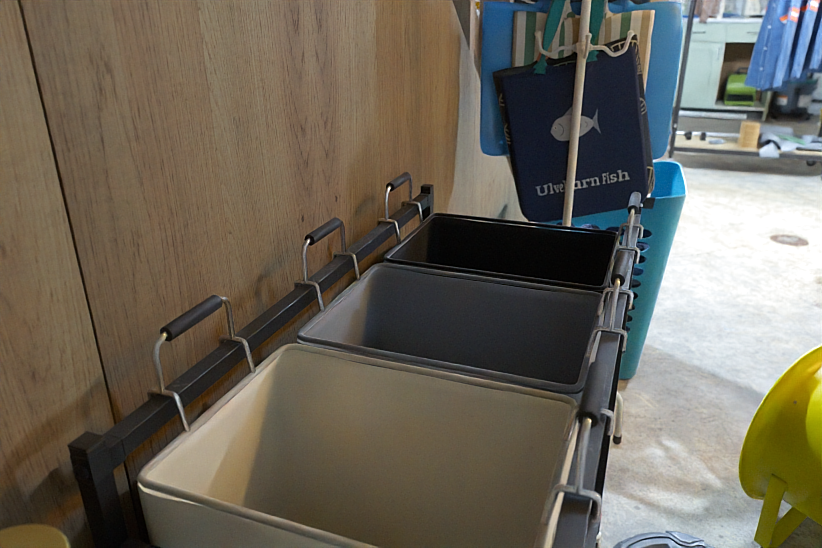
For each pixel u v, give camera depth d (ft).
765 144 13.634
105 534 1.697
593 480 1.535
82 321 1.767
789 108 19.712
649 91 4.665
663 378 6.450
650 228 5.619
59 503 1.776
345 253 2.871
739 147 13.682
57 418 1.732
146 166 1.914
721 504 4.843
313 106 2.781
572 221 5.807
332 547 1.526
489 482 2.272
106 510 1.680
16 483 1.639
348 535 2.642
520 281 2.862
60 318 1.698
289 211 2.710
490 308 2.965
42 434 1.693
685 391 6.234
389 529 2.540
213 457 2.029
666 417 5.851
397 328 3.208
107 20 1.713
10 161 1.508
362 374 2.295
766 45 12.930
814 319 7.598
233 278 2.399
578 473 1.451
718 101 21.000
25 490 1.667
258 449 2.291
